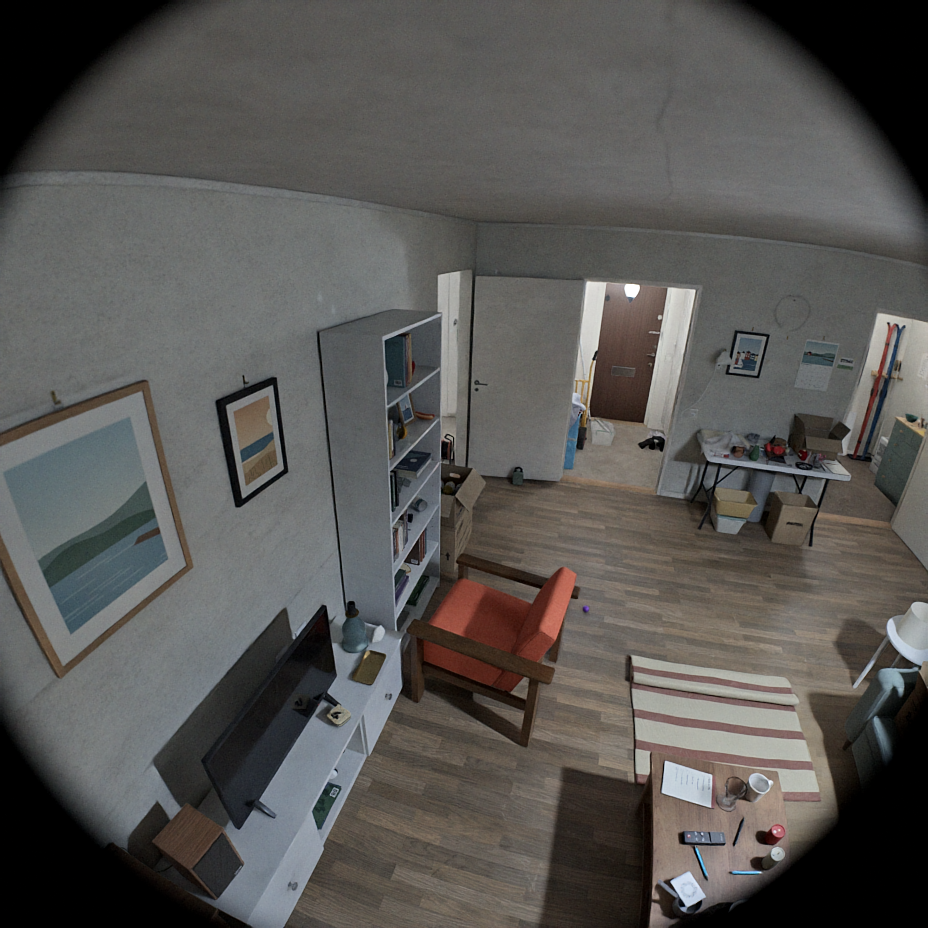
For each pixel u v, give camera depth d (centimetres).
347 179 139.5
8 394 85.5
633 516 432.4
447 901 162.3
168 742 140.0
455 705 249.8
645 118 61.5
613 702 251.6
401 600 268.8
